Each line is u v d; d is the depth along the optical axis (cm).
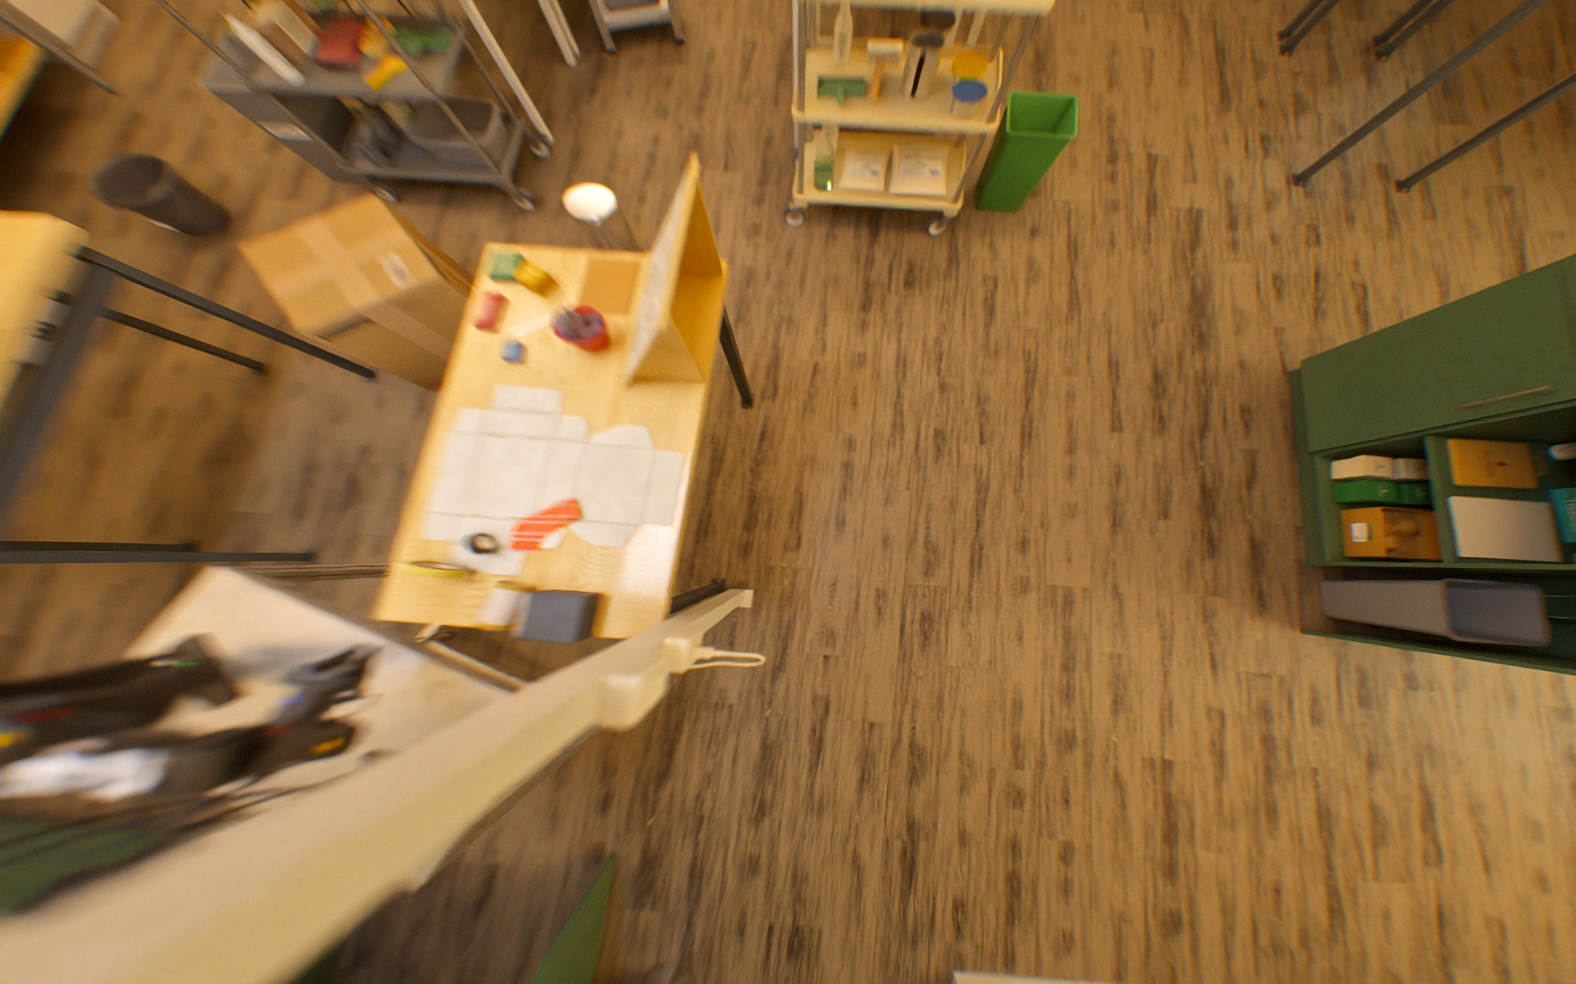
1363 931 152.6
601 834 158.6
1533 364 122.3
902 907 154.2
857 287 200.8
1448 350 139.4
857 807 160.2
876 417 188.8
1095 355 194.2
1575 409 118.0
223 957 16.6
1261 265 202.7
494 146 187.2
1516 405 124.4
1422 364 145.0
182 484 183.6
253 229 207.1
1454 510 137.4
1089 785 161.5
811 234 206.2
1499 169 212.6
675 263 73.9
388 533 179.5
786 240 205.6
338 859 20.6
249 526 180.2
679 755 163.6
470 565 91.9
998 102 145.9
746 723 165.6
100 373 193.2
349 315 141.9
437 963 151.2
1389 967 150.6
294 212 208.8
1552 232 205.9
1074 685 168.1
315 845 20.5
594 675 49.3
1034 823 159.1
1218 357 194.0
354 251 145.2
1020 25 230.1
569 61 223.5
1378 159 213.8
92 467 185.0
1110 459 185.1
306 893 19.4
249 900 17.3
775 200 209.8
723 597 140.5
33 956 14.6
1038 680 168.4
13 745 36.4
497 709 37.8
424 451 186.2
